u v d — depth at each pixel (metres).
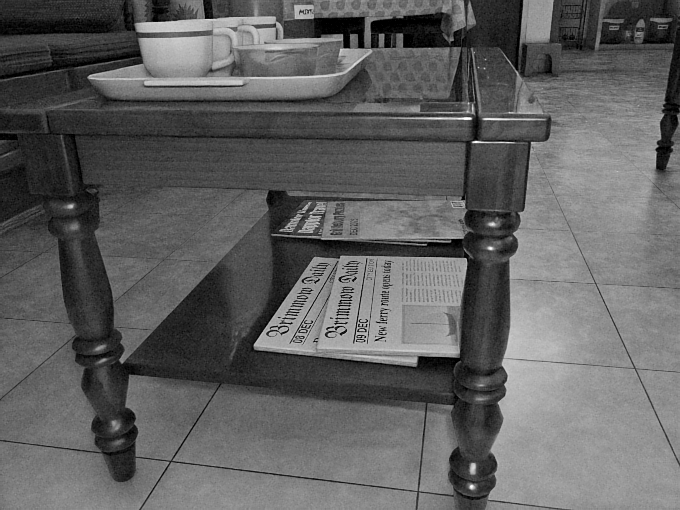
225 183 0.551
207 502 0.687
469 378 0.569
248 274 0.903
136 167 0.562
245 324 0.761
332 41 0.630
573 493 0.687
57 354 0.991
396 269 0.869
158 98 0.558
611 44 6.598
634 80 4.134
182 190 1.873
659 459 0.734
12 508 0.685
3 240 1.496
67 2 1.718
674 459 0.734
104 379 0.656
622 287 1.174
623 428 0.789
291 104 0.524
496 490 0.694
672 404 0.833
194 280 1.250
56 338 1.040
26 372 0.944
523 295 1.152
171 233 1.515
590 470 0.720
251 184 0.546
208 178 0.552
